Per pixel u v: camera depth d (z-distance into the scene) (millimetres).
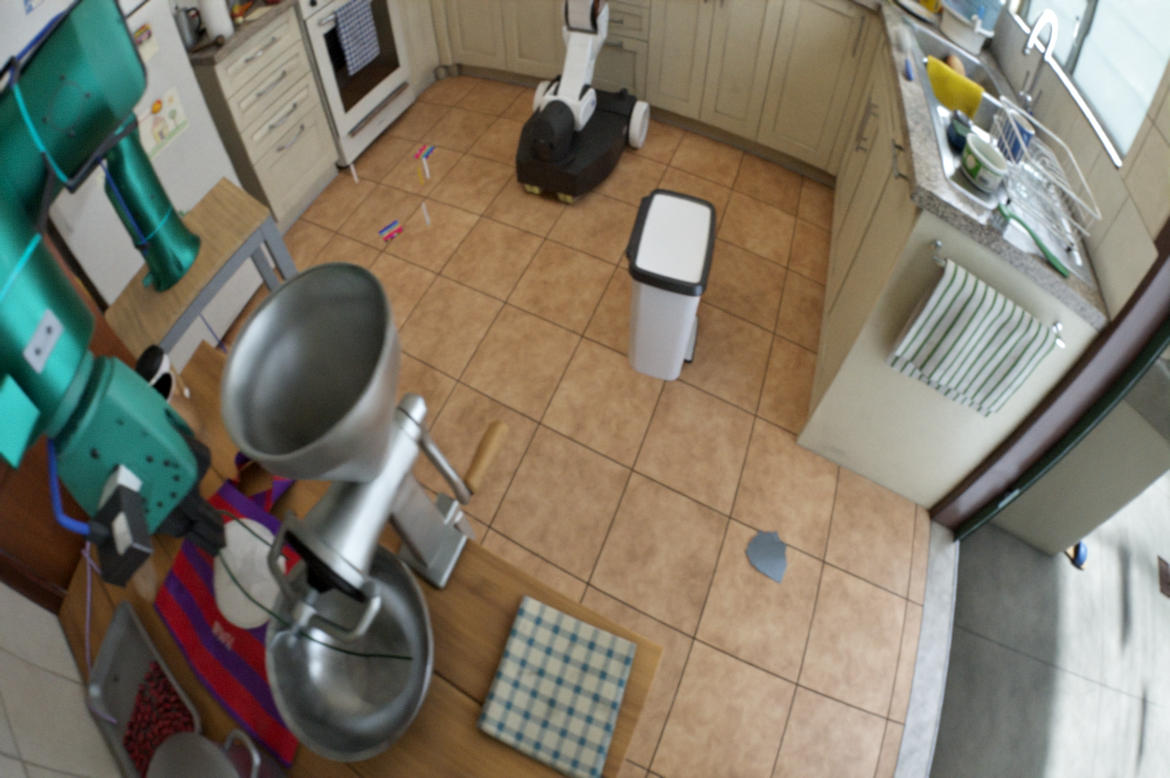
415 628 496
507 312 1782
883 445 1312
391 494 390
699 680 1190
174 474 264
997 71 1251
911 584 1275
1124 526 1254
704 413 1578
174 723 408
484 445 625
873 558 1326
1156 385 633
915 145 843
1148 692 861
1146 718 809
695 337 1678
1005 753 961
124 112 216
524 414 1579
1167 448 680
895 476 1373
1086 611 1122
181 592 501
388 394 291
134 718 399
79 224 917
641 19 2007
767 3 1682
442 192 2137
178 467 265
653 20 1978
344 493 363
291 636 327
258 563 517
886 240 1057
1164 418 648
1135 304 544
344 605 502
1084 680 997
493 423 642
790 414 1574
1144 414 699
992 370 874
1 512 362
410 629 501
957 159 846
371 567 499
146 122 1057
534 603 524
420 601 439
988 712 1040
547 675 488
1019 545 1294
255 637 487
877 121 1366
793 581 1309
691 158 2254
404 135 2407
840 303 1435
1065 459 984
